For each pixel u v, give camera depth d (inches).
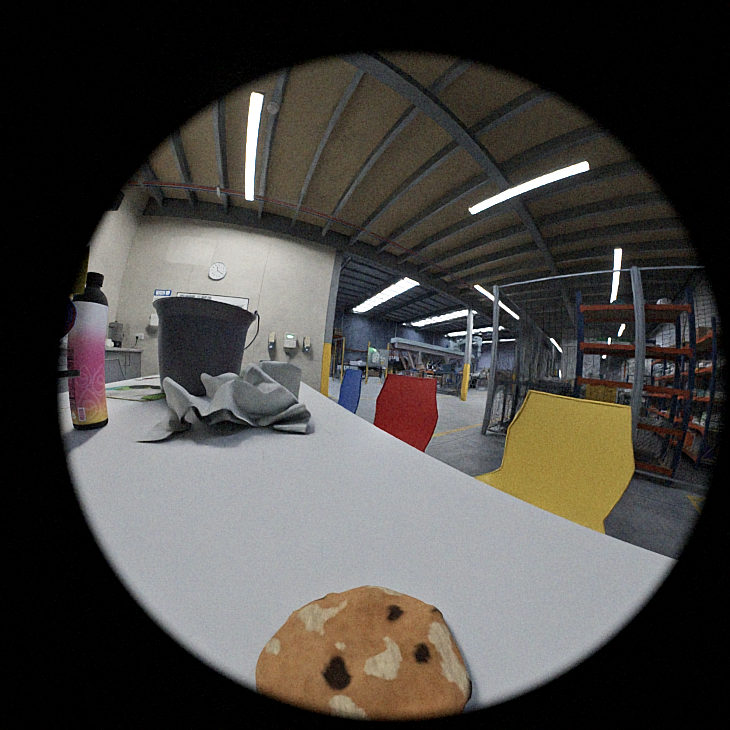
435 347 546.20
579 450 16.24
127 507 2.08
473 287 180.05
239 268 92.35
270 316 109.67
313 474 6.36
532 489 19.78
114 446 3.66
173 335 11.75
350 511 4.76
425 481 6.68
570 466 16.78
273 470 6.08
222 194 59.16
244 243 90.27
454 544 3.73
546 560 2.81
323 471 6.68
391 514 4.81
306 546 3.32
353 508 4.90
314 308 125.82
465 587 2.56
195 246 72.41
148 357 66.96
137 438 4.90
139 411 7.51
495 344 99.35
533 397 22.86
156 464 4.07
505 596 2.22
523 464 22.26
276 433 9.55
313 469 6.70
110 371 19.02
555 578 2.29
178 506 3.03
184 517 2.82
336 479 6.29
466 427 118.23
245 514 3.73
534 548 3.24
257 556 2.70
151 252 55.95
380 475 6.91
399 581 2.76
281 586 2.24
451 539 3.90
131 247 46.45
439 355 558.01
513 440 24.32
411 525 4.41
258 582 2.16
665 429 35.31
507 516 4.58
